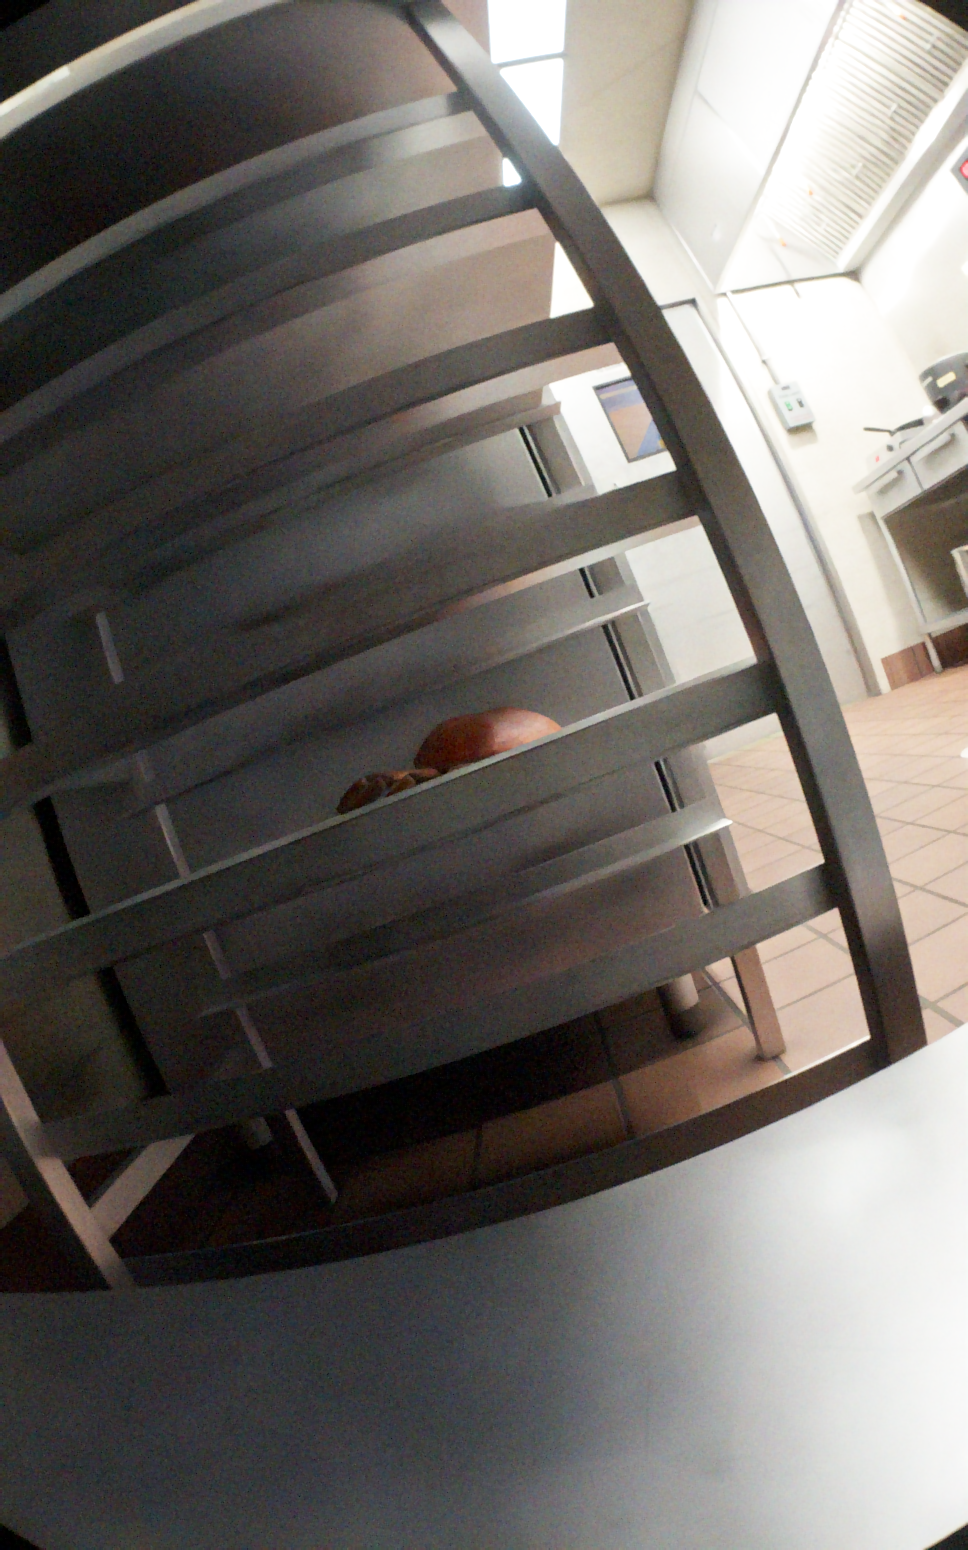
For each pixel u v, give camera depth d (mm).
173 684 377
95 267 375
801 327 3189
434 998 816
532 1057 980
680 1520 95
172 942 382
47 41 237
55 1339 215
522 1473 123
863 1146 202
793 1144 222
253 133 425
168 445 486
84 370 373
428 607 371
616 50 1999
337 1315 212
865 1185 183
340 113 436
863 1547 68
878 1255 152
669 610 3317
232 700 386
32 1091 638
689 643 3319
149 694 378
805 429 3213
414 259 379
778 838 1587
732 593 360
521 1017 376
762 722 3318
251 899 379
